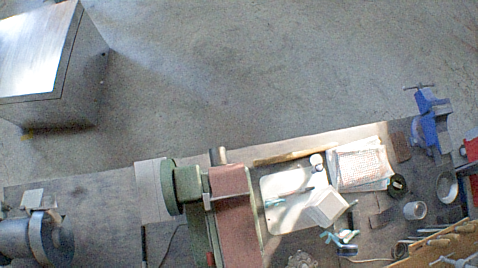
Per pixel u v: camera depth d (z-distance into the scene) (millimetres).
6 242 775
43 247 748
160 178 782
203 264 881
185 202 836
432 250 719
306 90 2162
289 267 944
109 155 2050
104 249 1026
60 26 1586
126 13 2396
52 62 1512
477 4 2528
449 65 2240
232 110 2126
